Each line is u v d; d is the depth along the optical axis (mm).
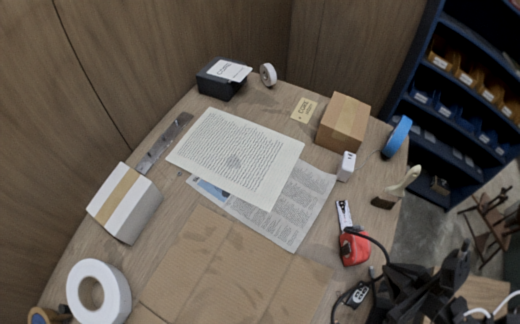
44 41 237
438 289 223
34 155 309
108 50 383
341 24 1106
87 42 325
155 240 471
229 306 396
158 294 403
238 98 690
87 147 442
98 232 473
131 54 447
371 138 610
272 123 636
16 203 285
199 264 440
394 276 297
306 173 553
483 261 1075
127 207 425
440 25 747
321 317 384
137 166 560
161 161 577
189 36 594
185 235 471
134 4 374
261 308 394
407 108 1276
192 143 597
